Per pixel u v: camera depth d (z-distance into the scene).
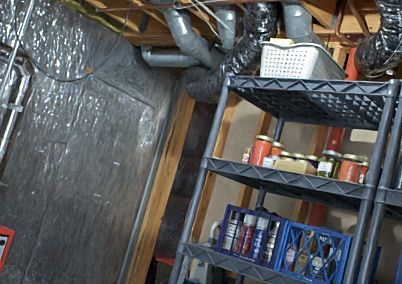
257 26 3.135
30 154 3.962
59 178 4.172
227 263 2.536
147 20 4.294
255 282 3.328
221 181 3.694
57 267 4.257
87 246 4.452
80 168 4.300
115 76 4.456
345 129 3.242
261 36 3.148
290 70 2.677
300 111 3.111
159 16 3.856
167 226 5.122
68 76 4.123
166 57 4.297
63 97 4.114
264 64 2.766
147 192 4.920
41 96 3.976
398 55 2.691
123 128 4.579
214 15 3.347
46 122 4.029
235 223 2.653
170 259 5.112
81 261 4.423
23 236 4.002
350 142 3.200
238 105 3.785
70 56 4.120
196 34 3.752
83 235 4.406
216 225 3.353
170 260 5.038
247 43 3.206
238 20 3.448
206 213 3.697
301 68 2.666
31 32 3.860
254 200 3.492
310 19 3.108
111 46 4.392
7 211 3.883
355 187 2.259
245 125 3.700
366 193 2.211
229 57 3.333
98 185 4.460
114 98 4.476
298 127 3.442
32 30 3.864
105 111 4.421
